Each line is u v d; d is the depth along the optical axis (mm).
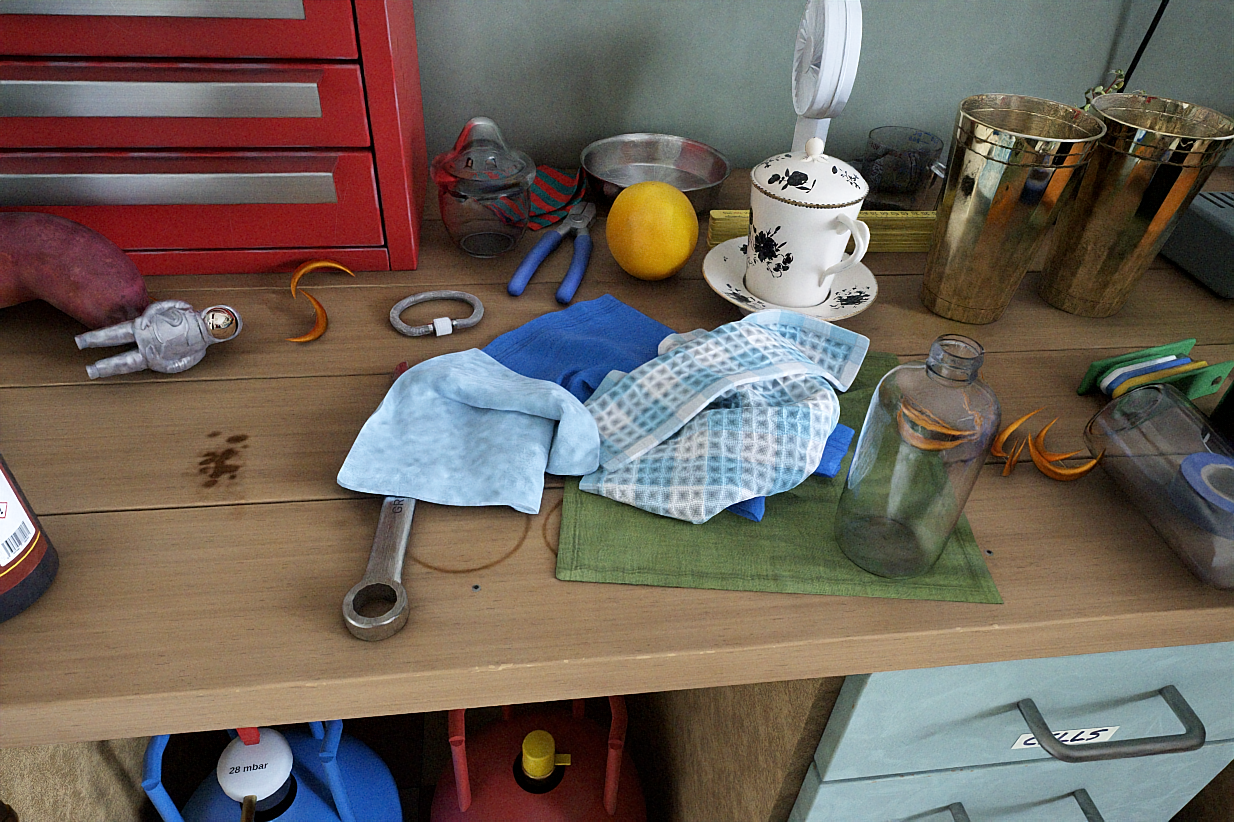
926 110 883
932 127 896
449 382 521
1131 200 600
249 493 468
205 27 547
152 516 450
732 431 474
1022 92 884
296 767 855
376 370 568
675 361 522
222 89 541
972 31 836
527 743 833
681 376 512
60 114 539
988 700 479
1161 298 702
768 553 448
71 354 566
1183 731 539
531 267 673
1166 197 592
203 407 527
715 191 768
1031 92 885
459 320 608
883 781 530
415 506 457
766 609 419
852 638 408
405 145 633
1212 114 611
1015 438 540
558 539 450
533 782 847
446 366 549
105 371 528
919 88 867
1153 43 868
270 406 531
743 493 449
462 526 455
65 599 404
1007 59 859
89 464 481
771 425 474
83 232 562
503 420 504
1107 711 507
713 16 795
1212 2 848
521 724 911
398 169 624
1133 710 511
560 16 778
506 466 473
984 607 426
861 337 569
